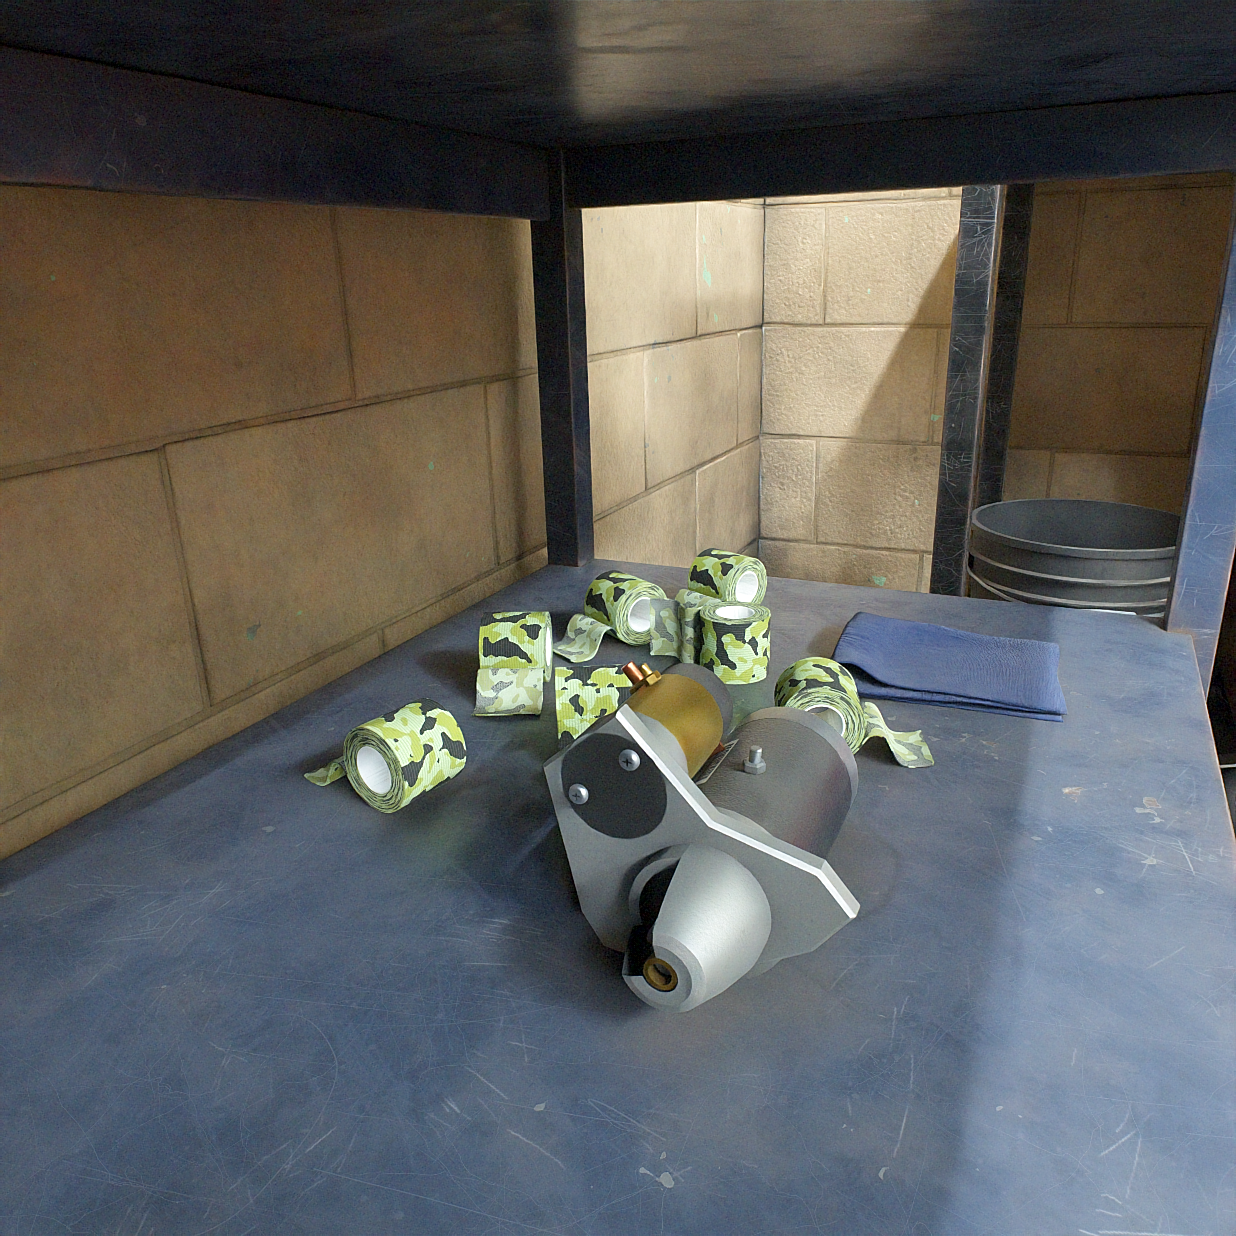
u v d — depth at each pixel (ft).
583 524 3.527
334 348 2.645
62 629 2.021
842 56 1.877
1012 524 4.887
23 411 1.892
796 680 2.088
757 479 6.235
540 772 2.083
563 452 3.417
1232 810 4.046
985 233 3.578
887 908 1.609
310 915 1.633
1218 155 2.409
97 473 2.052
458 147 2.682
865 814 1.888
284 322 2.472
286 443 2.527
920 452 5.791
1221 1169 1.130
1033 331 5.338
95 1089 1.289
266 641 2.546
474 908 1.640
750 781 1.511
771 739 1.643
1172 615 2.748
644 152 3.006
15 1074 1.317
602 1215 1.097
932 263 5.446
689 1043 1.339
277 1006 1.429
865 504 6.028
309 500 2.628
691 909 1.291
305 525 2.625
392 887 1.702
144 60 1.741
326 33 1.592
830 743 1.694
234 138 2.004
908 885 1.667
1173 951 1.489
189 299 2.206
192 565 2.303
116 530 2.109
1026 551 4.178
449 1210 1.108
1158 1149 1.158
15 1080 1.307
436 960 1.517
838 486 6.065
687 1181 1.136
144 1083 1.297
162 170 1.862
